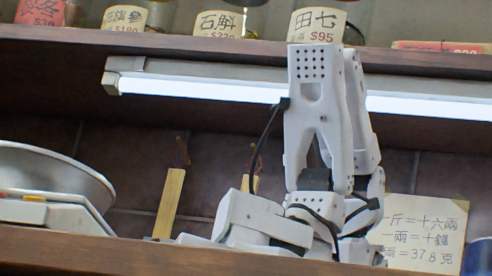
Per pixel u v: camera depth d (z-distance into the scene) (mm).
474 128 1587
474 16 1745
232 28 1646
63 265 1088
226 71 1557
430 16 1760
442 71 1477
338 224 1229
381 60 1493
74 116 1801
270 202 1192
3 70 1713
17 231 1113
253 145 1663
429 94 1485
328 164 1320
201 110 1700
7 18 1921
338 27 1606
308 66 1240
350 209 1322
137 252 1078
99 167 1773
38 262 1095
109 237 1090
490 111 1467
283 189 1696
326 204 1224
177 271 1062
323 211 1222
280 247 1184
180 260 1066
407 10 1772
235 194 1177
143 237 1712
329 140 1236
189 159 1736
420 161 1670
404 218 1634
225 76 1554
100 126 1802
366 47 1505
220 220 1191
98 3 1895
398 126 1625
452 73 1476
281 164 1713
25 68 1694
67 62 1653
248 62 1553
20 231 1112
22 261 1099
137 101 1715
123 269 1074
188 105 1694
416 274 1015
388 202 1649
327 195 1228
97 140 1793
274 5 1825
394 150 1685
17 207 1141
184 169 1742
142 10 1689
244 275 1047
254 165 1269
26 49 1643
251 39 1545
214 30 1645
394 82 1499
